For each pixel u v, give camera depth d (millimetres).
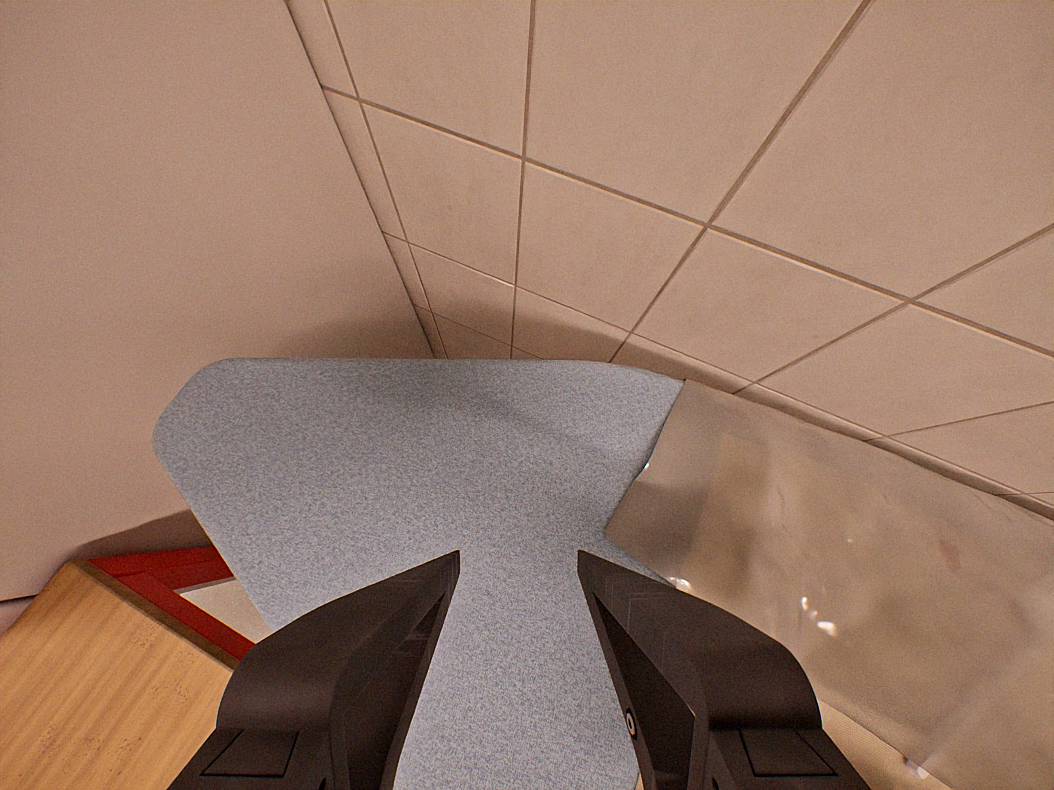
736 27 206
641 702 83
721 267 353
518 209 399
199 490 243
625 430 277
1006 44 172
